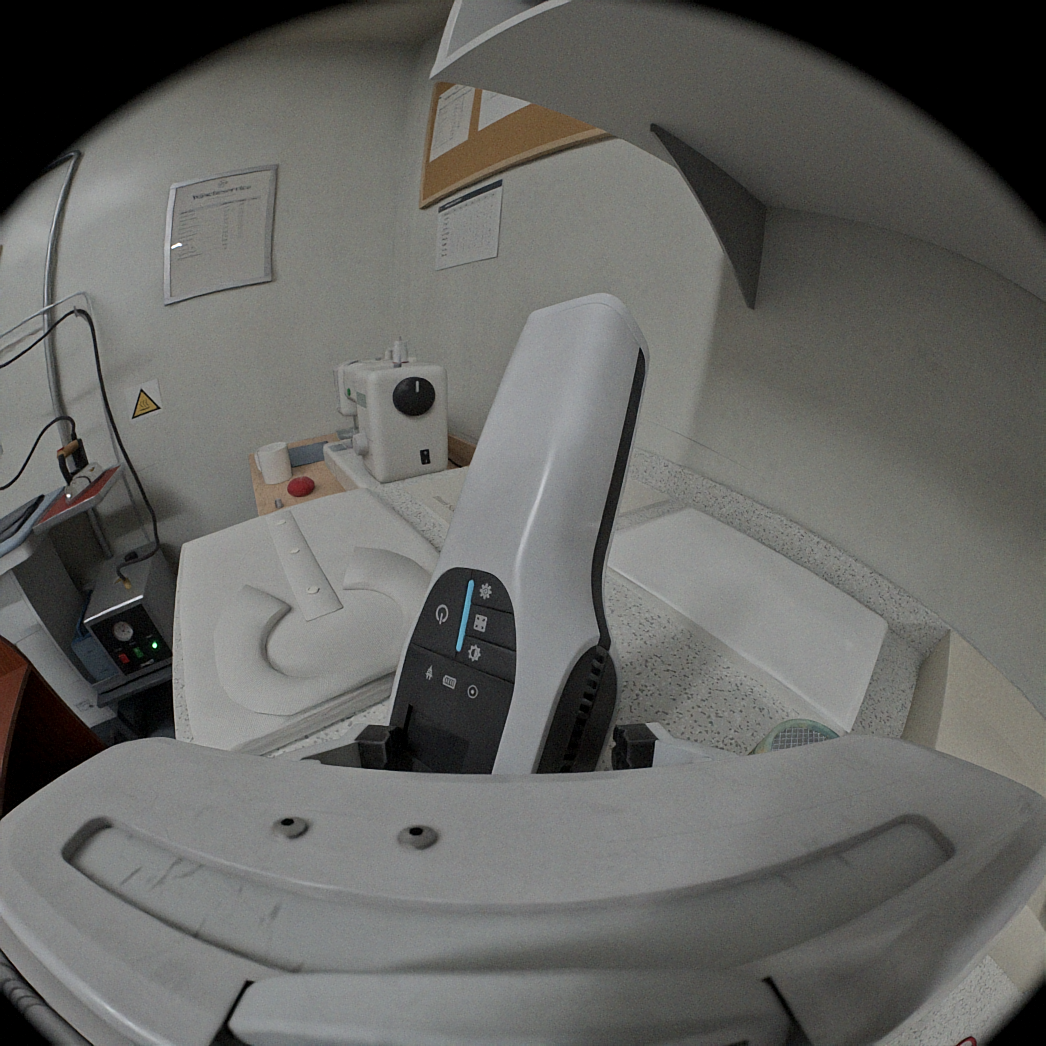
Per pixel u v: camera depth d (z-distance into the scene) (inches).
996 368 5.45
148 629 31.44
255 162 16.77
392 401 22.91
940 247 4.23
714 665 11.58
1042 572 6.42
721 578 14.60
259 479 35.18
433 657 4.72
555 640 3.98
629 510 19.10
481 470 4.70
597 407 4.23
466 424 37.99
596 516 4.49
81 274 12.87
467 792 2.67
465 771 4.19
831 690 10.17
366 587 12.03
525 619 3.99
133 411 29.39
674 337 17.57
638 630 12.67
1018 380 4.73
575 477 4.16
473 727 4.14
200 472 40.02
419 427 25.19
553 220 18.68
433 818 2.32
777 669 10.86
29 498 23.36
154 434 33.06
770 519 17.31
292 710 8.28
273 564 12.95
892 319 8.44
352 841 1.98
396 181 28.47
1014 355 4.31
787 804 2.18
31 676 13.47
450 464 38.35
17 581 18.27
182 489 39.51
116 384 25.89
